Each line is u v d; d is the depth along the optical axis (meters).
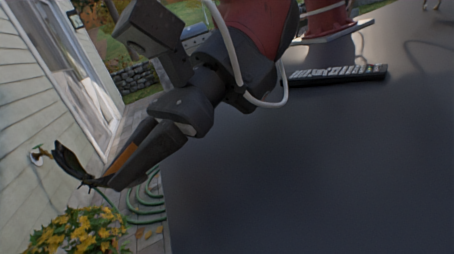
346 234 0.168
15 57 1.646
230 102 0.297
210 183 0.279
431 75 0.340
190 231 0.220
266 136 0.338
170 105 0.231
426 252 0.141
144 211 1.424
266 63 0.261
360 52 0.559
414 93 0.311
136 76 6.750
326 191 0.209
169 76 0.255
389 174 0.203
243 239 0.193
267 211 0.211
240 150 0.326
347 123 0.298
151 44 0.214
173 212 0.253
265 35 0.273
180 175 0.318
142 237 1.254
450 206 0.161
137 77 6.769
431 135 0.230
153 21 0.197
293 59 0.726
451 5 0.684
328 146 0.268
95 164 2.181
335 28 0.819
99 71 4.136
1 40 1.571
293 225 0.189
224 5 0.298
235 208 0.228
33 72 1.801
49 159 1.500
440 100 0.277
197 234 0.214
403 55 0.449
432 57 0.396
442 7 0.699
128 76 6.706
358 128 0.281
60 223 0.866
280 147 0.299
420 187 0.182
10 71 1.515
